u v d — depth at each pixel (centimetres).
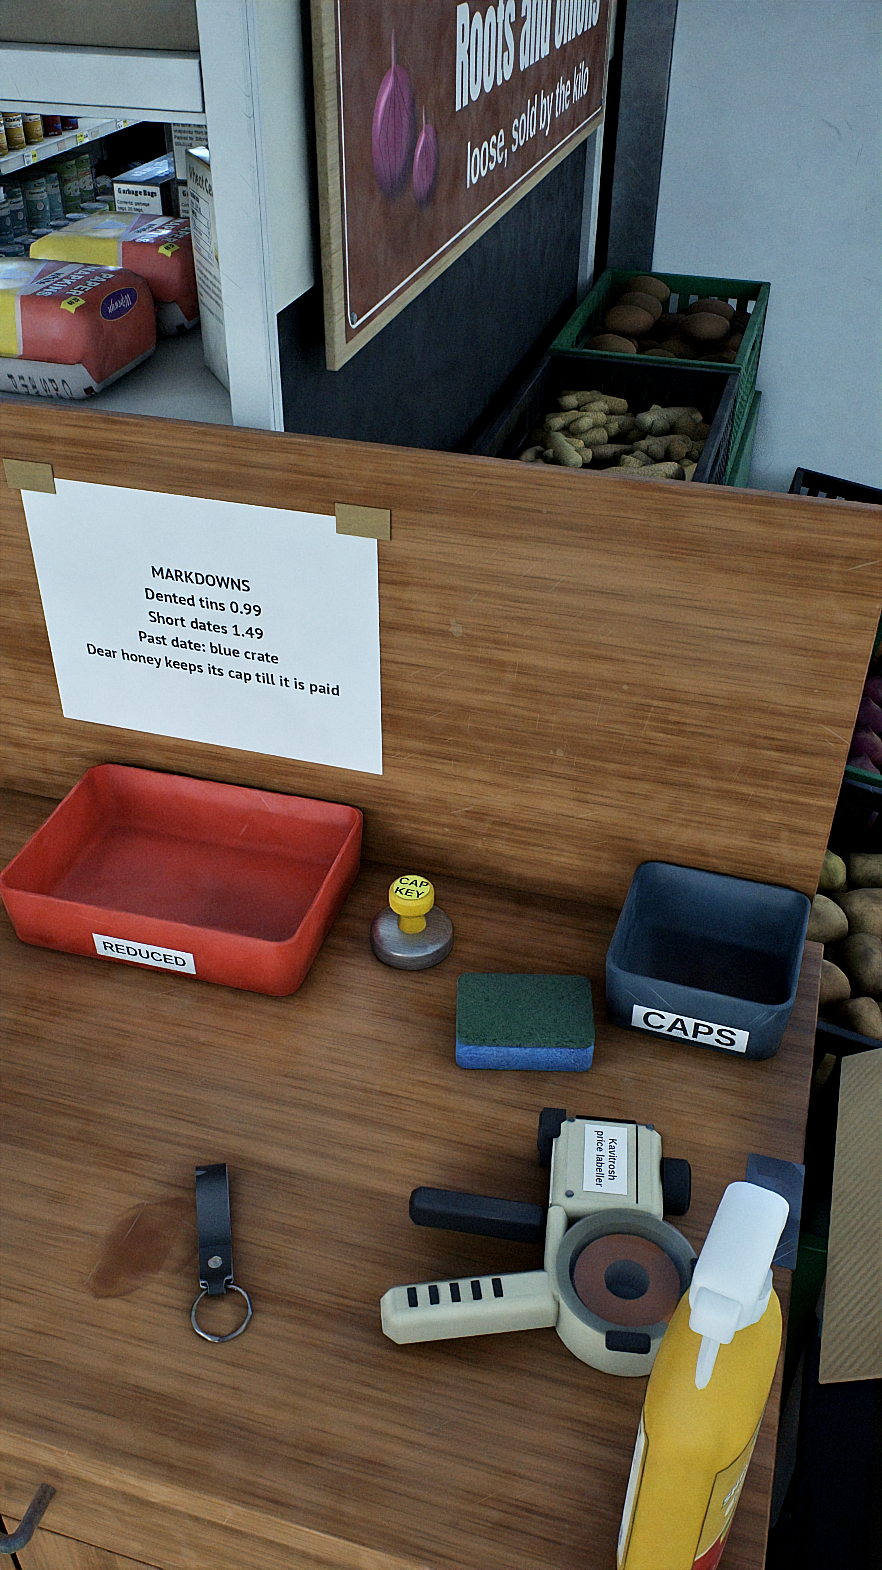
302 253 94.9
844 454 211.9
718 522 84.7
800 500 82.5
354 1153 86.4
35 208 385.2
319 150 91.8
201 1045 93.8
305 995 97.9
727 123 190.0
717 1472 55.8
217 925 103.4
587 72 166.8
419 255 114.8
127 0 82.9
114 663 105.9
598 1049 93.8
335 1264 79.8
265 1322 76.7
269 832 110.0
